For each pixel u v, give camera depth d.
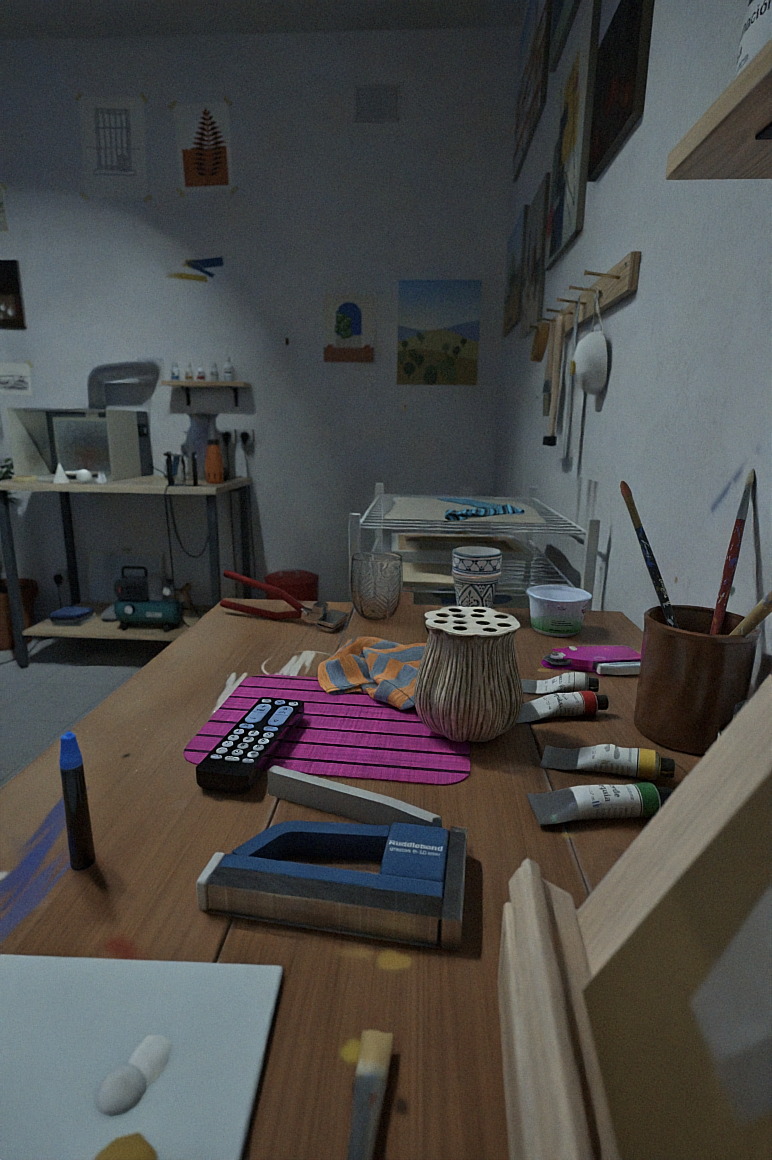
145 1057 0.289
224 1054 0.294
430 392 2.945
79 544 3.252
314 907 0.373
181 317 2.942
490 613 0.615
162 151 2.776
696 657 0.563
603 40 1.219
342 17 2.529
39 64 2.726
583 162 1.381
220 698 0.691
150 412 3.060
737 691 0.569
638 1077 0.203
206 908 0.388
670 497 0.868
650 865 0.267
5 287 2.947
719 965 0.197
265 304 2.901
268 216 2.810
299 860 0.435
